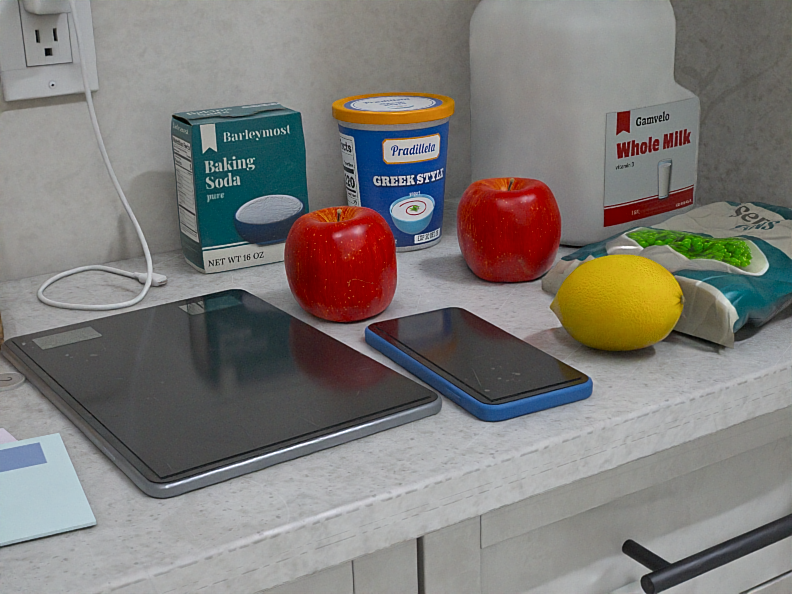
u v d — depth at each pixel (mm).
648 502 716
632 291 681
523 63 913
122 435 605
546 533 676
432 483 570
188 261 913
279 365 690
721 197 1084
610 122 892
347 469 581
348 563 594
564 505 666
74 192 902
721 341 710
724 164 1073
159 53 909
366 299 767
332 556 548
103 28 881
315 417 619
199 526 533
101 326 762
